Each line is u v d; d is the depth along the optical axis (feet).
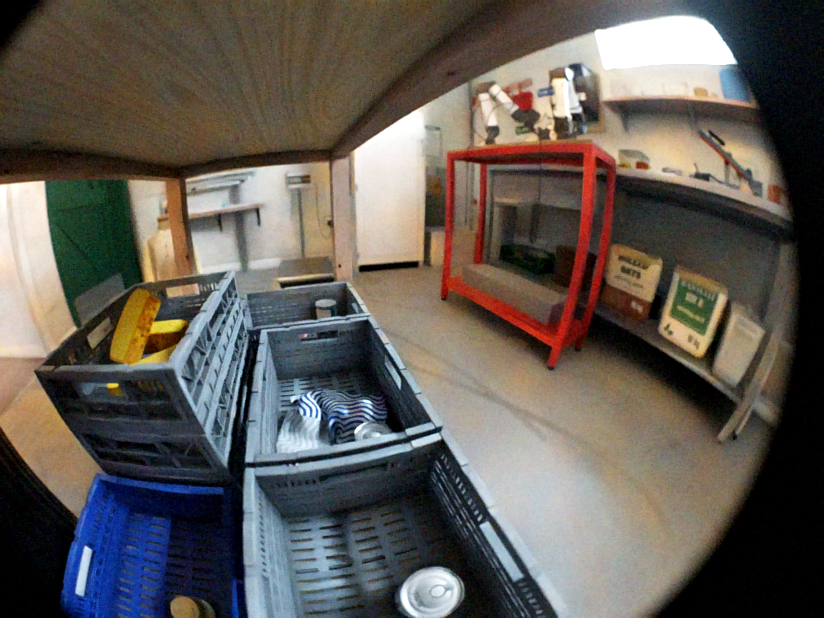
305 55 0.645
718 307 1.146
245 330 2.097
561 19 0.227
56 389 0.623
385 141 6.022
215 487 0.940
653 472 1.040
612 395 2.222
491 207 5.560
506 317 3.726
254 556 0.549
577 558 0.759
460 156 4.031
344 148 2.250
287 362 2.264
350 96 1.096
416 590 0.530
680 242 2.300
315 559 0.883
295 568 0.798
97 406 0.728
